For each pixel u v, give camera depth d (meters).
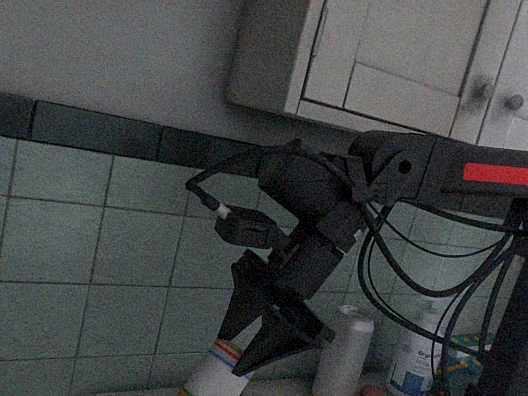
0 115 0.512
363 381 0.827
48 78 0.532
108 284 0.624
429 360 0.773
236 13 0.610
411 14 0.533
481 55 0.591
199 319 0.700
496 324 1.057
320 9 0.474
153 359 0.685
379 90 0.534
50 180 0.556
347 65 0.506
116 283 0.626
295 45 0.479
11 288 0.568
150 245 0.634
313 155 0.390
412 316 0.918
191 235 0.658
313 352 0.824
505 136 0.652
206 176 0.387
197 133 0.620
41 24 0.515
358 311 0.737
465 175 0.455
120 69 0.564
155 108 0.595
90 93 0.556
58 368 0.621
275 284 0.460
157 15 0.567
